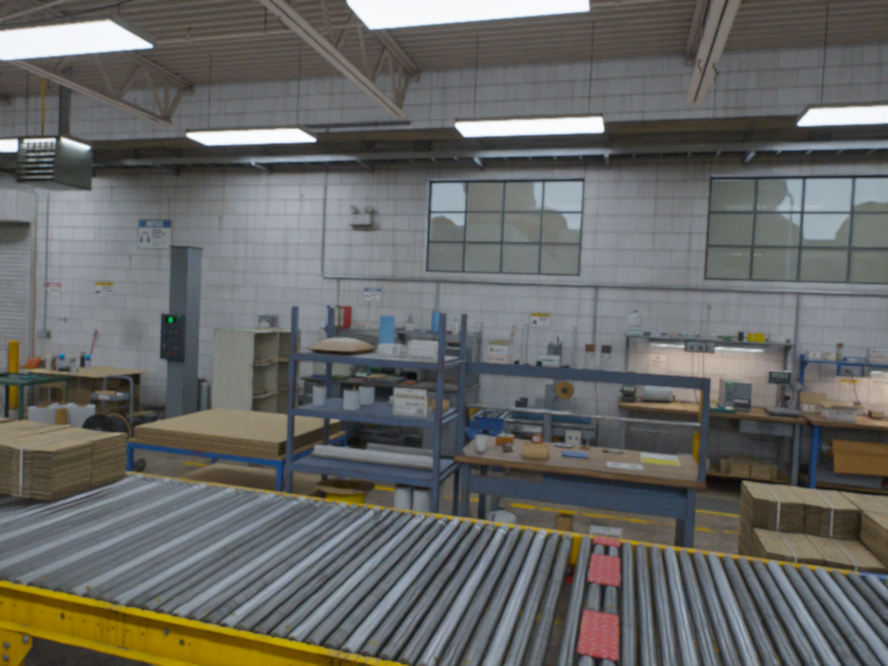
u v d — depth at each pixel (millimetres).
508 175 7946
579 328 7747
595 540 2736
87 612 2035
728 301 7279
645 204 7505
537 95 7826
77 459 3059
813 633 1998
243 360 6909
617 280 7611
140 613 1950
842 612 2206
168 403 7999
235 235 9041
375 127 8421
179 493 3133
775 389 7164
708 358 7351
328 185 8626
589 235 7690
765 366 7187
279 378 7949
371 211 8462
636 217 7536
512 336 4126
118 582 2149
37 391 10095
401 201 8343
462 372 4044
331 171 8610
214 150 9106
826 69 6956
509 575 2330
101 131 9644
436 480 4097
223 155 9067
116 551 2385
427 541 2655
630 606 2125
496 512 4274
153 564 2308
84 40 5015
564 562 2486
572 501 3900
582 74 7672
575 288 7749
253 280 8977
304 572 2278
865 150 6718
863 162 6878
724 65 7237
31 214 9940
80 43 5079
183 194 9266
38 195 10004
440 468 4414
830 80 6947
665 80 7414
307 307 8753
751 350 7019
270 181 8869
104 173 9645
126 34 4863
